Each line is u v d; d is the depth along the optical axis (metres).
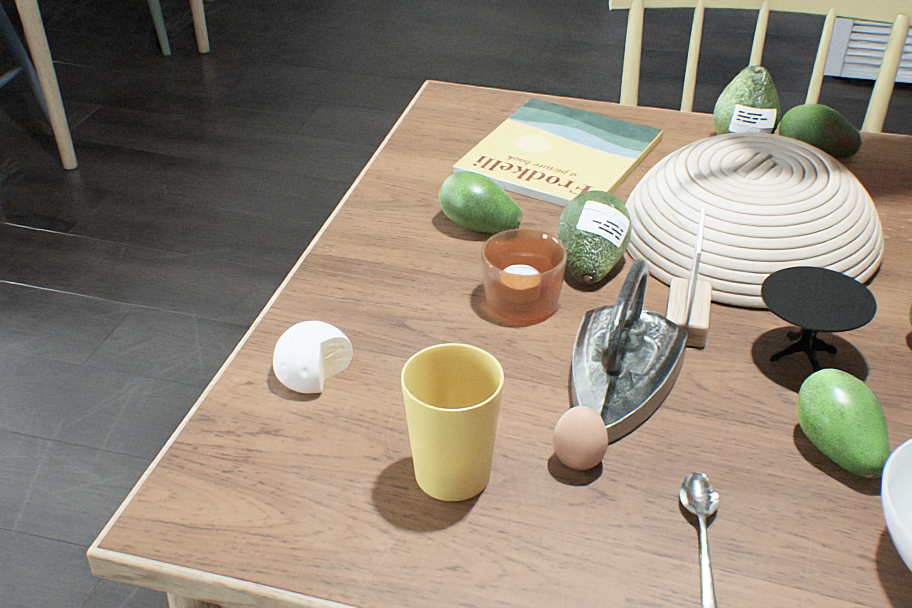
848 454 0.821
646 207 1.065
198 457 0.856
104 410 1.983
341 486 0.830
